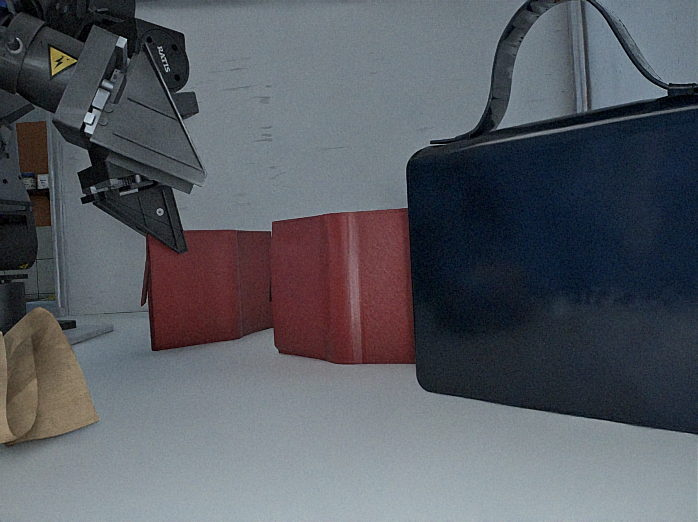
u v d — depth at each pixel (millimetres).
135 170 501
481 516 202
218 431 320
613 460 246
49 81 413
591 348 303
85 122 402
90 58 398
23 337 328
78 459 283
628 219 287
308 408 360
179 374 489
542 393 324
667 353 277
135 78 410
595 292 300
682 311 271
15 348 328
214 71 1150
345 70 1147
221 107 1151
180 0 1143
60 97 419
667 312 276
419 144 1153
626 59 971
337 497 225
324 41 1147
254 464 266
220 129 1152
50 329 346
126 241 1150
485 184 344
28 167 3482
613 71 1028
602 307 298
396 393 387
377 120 1151
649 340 282
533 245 324
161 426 335
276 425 327
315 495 228
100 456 286
